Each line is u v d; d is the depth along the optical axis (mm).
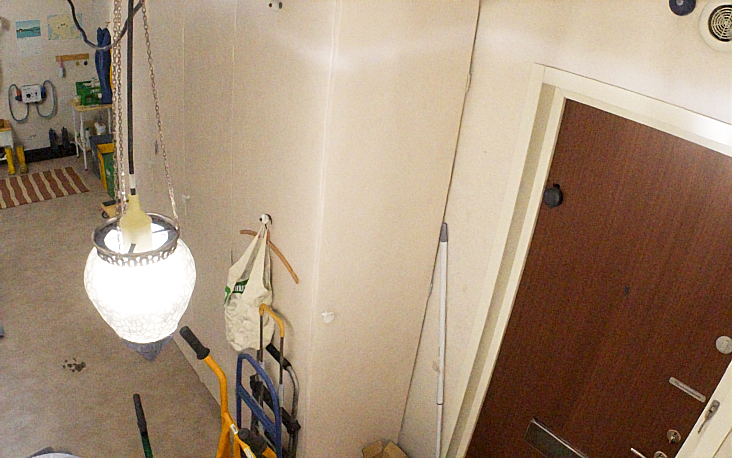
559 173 1752
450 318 2158
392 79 1593
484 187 1888
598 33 1428
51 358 3051
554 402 1944
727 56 1164
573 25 1484
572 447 1894
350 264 1809
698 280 1434
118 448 2549
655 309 1561
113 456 2497
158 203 2942
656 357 1582
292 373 1988
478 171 1895
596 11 1416
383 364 2199
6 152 5391
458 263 2063
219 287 2444
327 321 1806
